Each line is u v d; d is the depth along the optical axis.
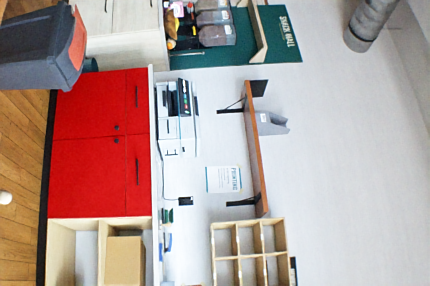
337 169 2.542
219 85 2.985
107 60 2.938
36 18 1.689
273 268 2.326
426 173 2.390
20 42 1.644
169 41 2.905
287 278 2.064
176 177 2.715
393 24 2.872
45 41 1.608
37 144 2.314
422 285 2.070
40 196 2.277
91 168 2.232
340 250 2.295
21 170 2.043
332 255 2.292
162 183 2.596
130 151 2.242
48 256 2.058
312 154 2.624
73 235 2.552
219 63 3.051
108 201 2.130
